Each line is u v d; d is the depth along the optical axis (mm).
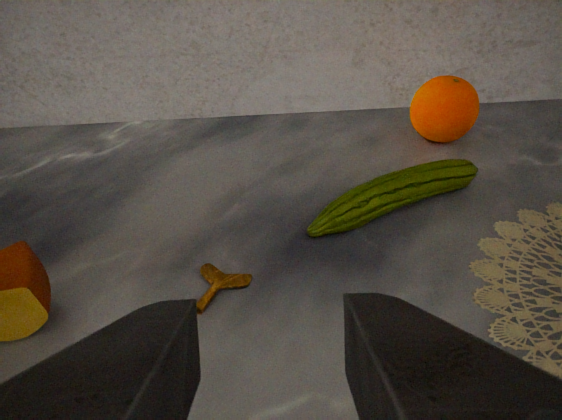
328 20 545
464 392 73
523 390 73
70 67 584
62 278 373
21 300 299
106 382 81
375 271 358
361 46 564
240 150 535
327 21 545
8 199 479
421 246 378
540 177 451
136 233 417
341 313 325
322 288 346
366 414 97
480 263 358
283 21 546
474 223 398
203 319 329
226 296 346
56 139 591
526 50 565
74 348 97
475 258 363
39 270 321
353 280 351
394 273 355
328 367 290
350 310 114
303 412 266
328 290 344
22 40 563
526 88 596
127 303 346
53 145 577
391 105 613
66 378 83
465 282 342
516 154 489
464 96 472
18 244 326
